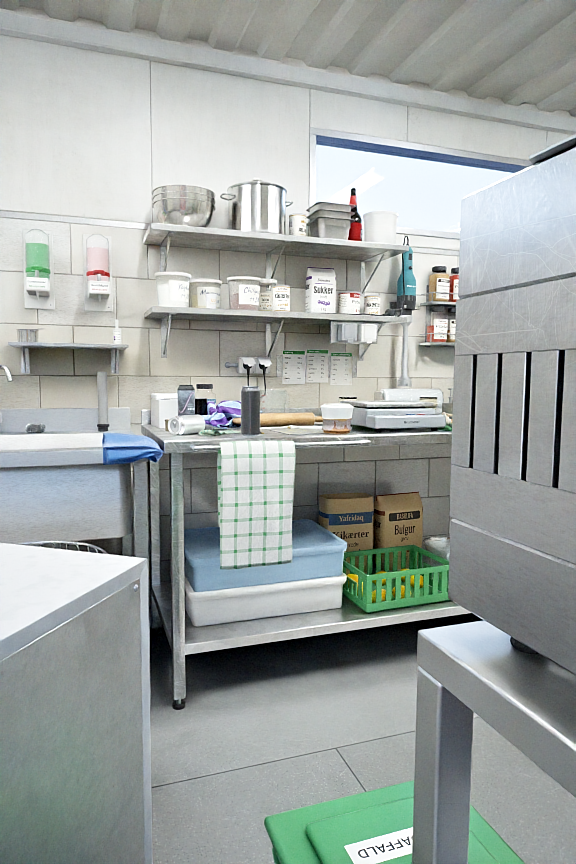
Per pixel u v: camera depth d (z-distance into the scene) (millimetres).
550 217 432
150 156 2433
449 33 2352
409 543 2761
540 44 2431
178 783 1621
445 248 2919
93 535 1871
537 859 1372
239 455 1864
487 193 497
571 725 415
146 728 813
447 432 2207
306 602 2237
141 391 2506
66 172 2336
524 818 1500
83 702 676
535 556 455
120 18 2267
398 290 2776
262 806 1536
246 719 1926
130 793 779
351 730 1869
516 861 806
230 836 1435
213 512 2659
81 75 2322
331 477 2830
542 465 446
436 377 2970
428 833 561
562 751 401
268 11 2254
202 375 2584
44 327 2361
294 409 2712
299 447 2010
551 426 436
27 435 2237
